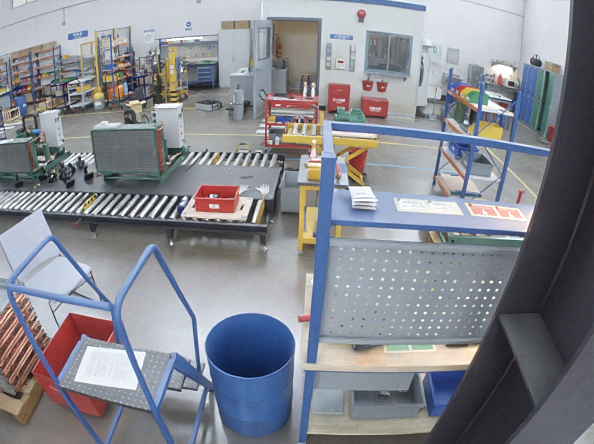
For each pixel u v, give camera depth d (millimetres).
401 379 1605
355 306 1334
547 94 7799
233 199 3467
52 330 2485
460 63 10121
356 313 1351
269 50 7607
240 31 9854
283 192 4032
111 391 1319
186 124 7250
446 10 9324
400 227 1146
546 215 815
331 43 7601
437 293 1283
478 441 1197
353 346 1534
